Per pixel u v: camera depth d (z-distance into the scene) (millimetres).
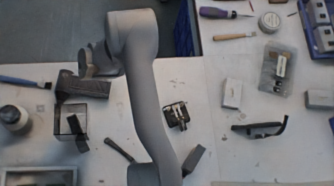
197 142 981
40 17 1938
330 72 1118
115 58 535
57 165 907
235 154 985
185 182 940
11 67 973
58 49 1892
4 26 1890
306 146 1024
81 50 679
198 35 1107
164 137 438
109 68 622
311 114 1060
